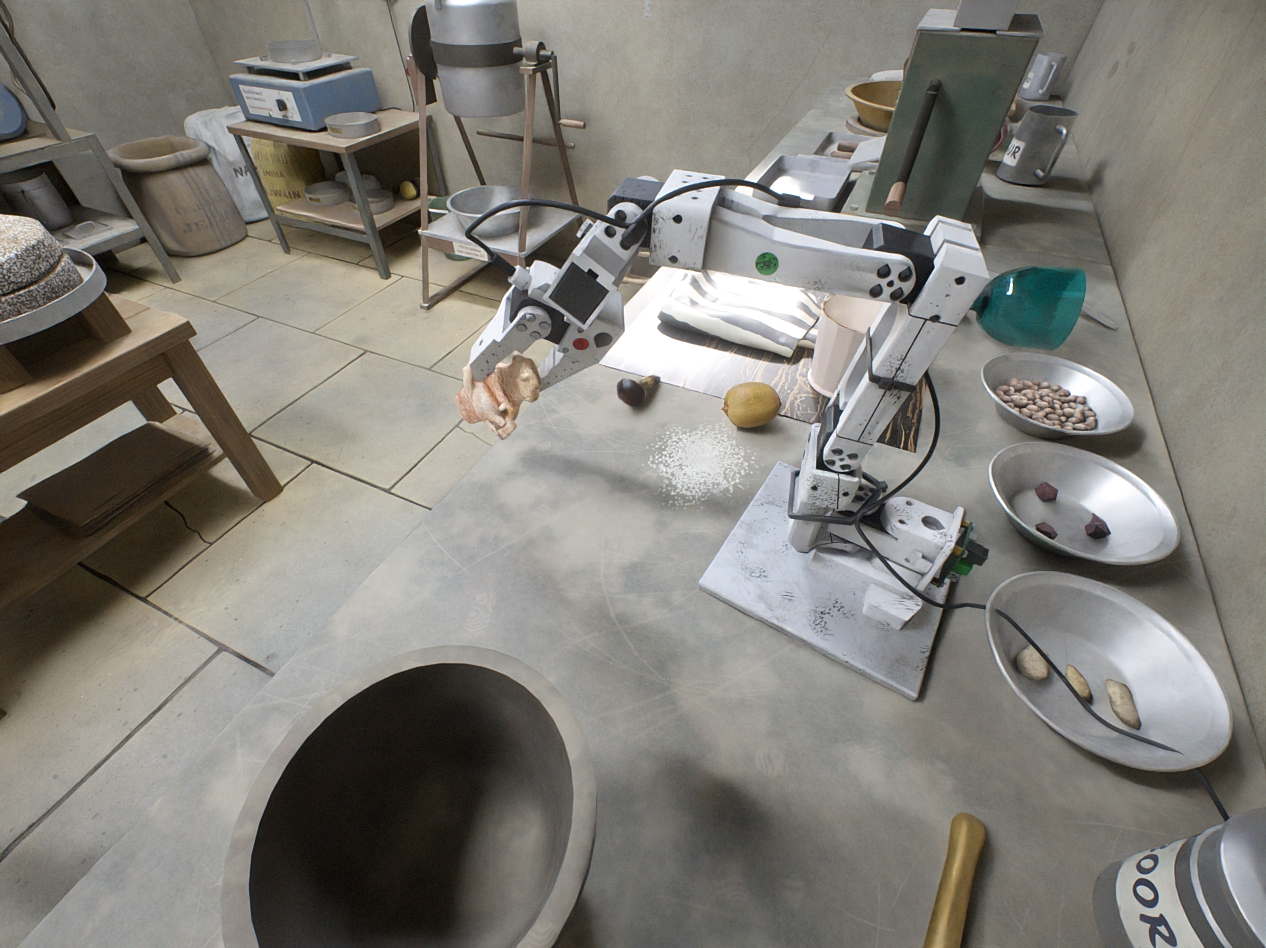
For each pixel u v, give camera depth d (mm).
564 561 461
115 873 311
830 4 1739
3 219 1103
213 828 327
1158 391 621
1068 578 412
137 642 1330
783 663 399
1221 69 730
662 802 337
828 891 307
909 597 406
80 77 2479
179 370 1305
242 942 190
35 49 2332
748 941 292
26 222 1103
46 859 1027
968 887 297
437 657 263
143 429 1524
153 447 1472
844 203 1019
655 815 332
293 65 2247
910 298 283
